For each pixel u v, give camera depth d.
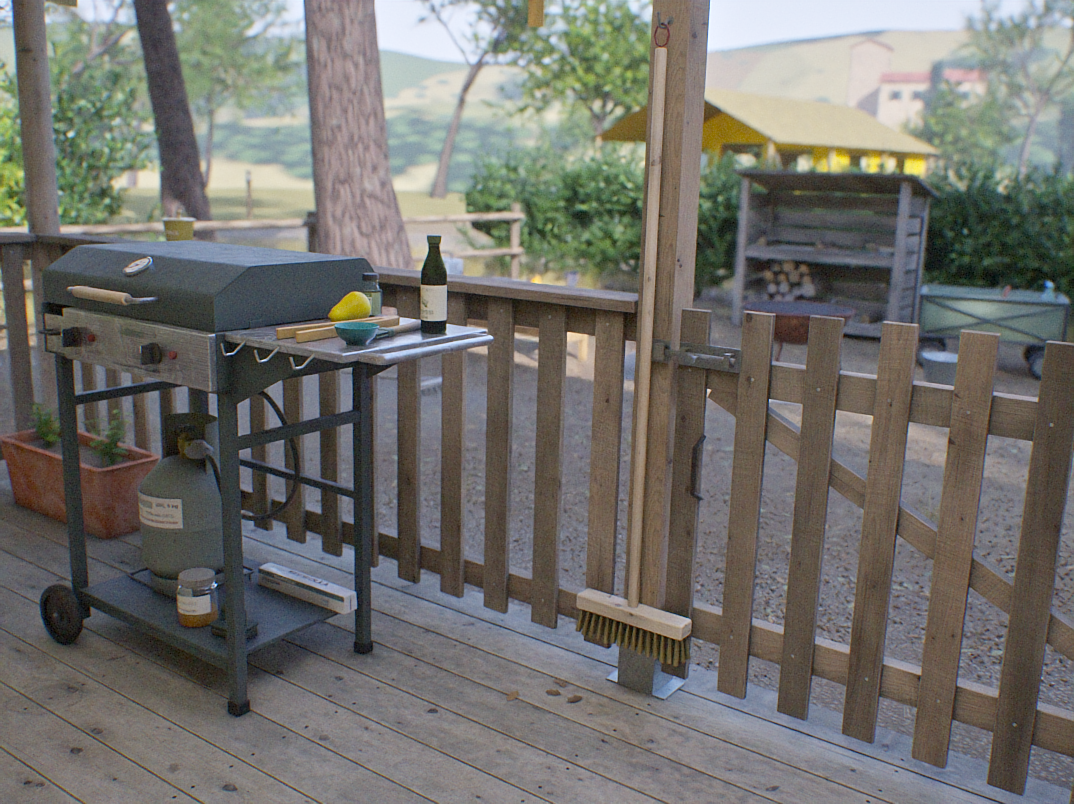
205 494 2.519
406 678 2.446
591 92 35.356
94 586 2.602
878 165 8.762
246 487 3.262
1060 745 1.903
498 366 2.526
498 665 2.524
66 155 8.048
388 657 2.548
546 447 2.478
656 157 2.130
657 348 2.220
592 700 2.370
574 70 34.570
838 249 7.824
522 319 2.483
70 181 7.787
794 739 2.231
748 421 2.154
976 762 2.163
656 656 2.306
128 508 3.308
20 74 3.565
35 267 3.709
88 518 3.302
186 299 2.099
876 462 2.006
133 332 2.189
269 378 2.030
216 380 2.071
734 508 2.206
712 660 2.575
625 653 2.422
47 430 3.514
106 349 2.261
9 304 3.629
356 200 7.251
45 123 3.623
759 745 2.203
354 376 2.418
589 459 4.347
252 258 2.265
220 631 2.337
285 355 1.990
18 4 3.514
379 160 7.251
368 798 1.980
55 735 2.164
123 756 2.104
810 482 2.094
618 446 2.361
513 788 2.026
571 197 10.657
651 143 2.130
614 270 10.442
